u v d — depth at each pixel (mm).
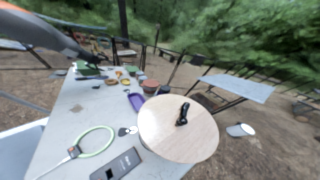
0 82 1152
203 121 211
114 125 379
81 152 274
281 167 968
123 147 318
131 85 668
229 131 1196
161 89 388
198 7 9072
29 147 546
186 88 2045
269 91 686
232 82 818
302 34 3419
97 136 330
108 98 506
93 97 489
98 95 509
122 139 339
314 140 1461
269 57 4529
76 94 482
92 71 642
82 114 392
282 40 4568
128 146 324
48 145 280
